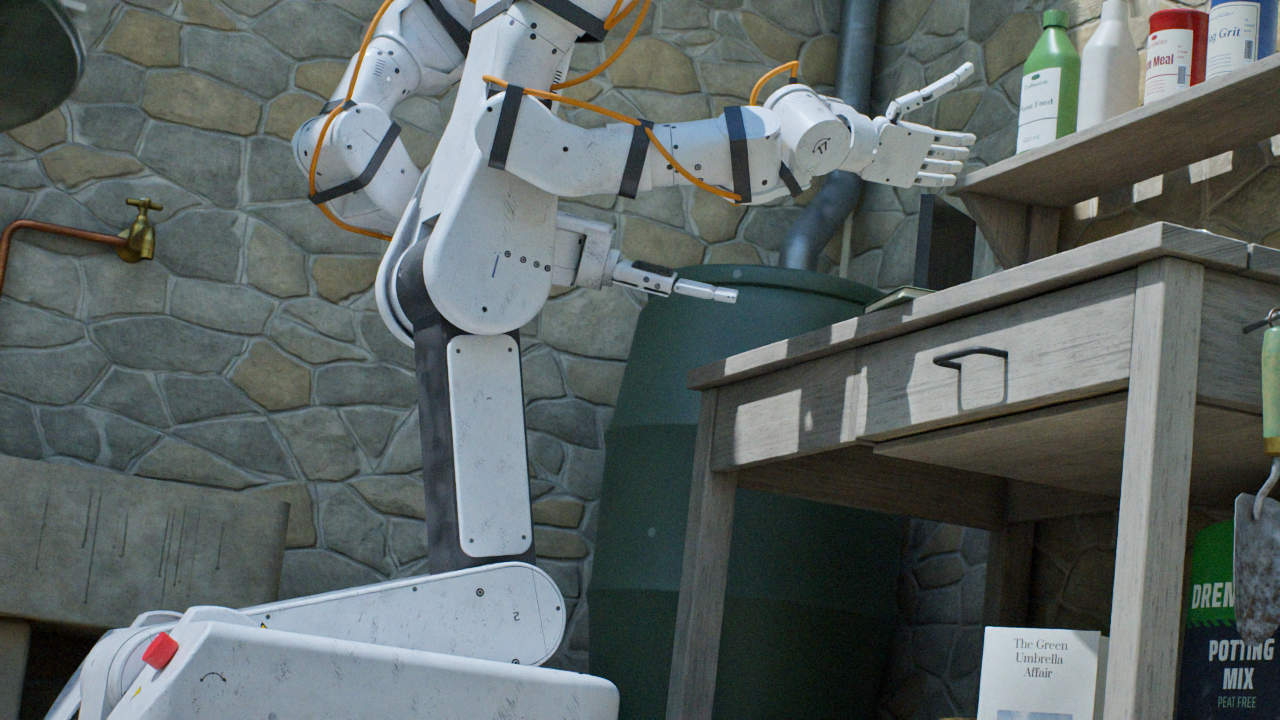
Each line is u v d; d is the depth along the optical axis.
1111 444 2.655
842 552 3.572
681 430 3.593
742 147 2.783
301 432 3.821
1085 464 2.807
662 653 3.538
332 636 2.690
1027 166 3.367
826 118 2.813
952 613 3.697
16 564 3.241
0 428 3.627
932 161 2.967
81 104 3.746
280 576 3.410
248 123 3.855
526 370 3.994
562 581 3.969
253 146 3.853
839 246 4.270
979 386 2.627
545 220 2.861
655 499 3.596
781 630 3.516
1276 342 2.300
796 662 3.521
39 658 3.604
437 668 2.572
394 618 2.726
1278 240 3.088
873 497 3.388
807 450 3.009
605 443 3.777
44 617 3.247
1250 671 2.568
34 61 1.732
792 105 2.844
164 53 3.813
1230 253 2.344
